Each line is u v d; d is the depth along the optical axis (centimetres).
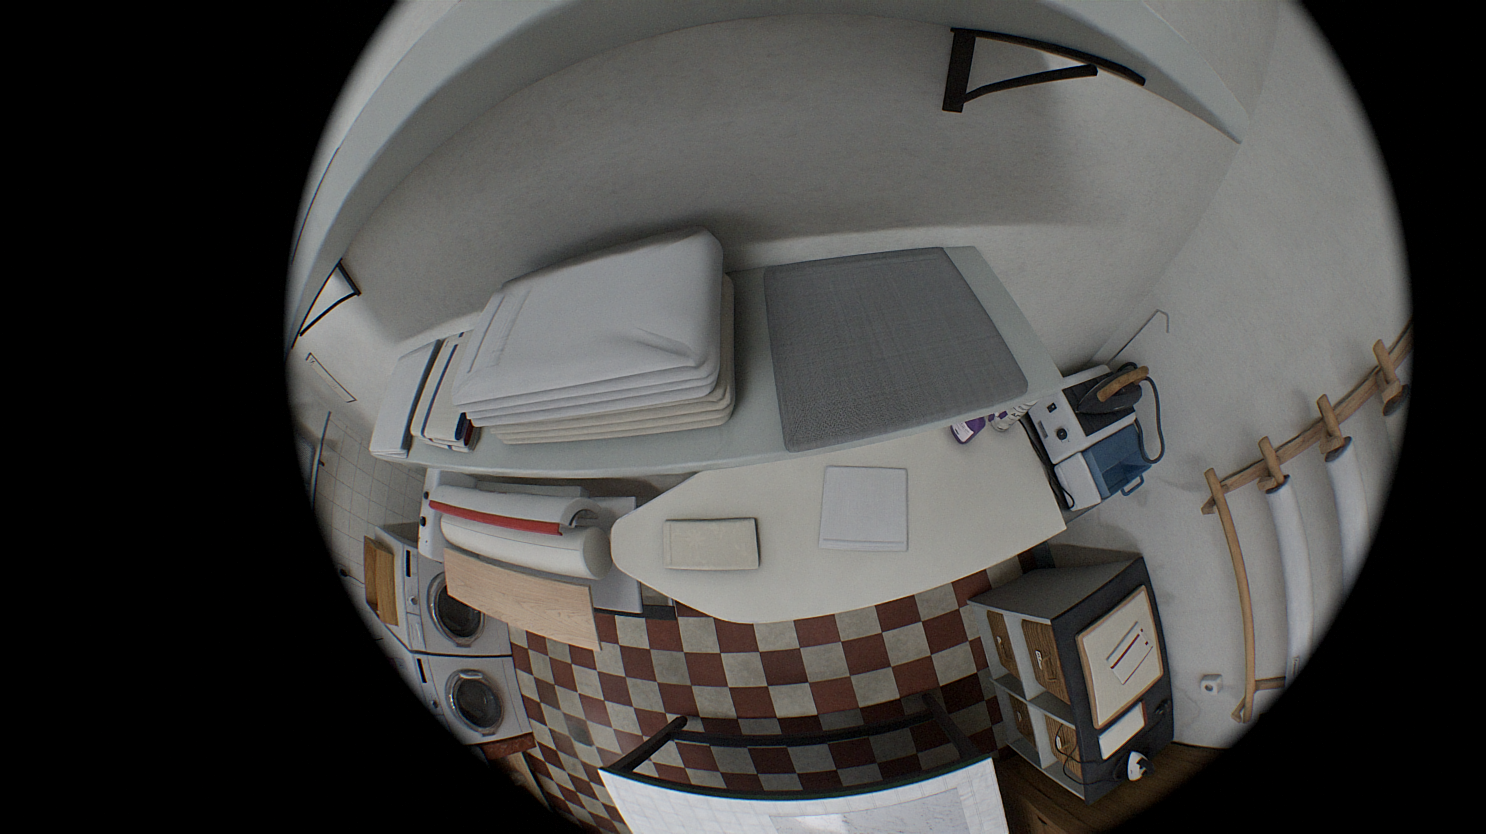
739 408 27.2
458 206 17.6
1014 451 84.0
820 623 114.8
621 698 67.9
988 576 128.3
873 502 75.1
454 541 40.7
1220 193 40.0
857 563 65.8
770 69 21.6
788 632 110.8
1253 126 23.1
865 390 27.4
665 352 19.1
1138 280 63.3
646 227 30.4
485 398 15.6
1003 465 81.5
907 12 13.9
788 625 113.1
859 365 28.9
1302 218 18.4
